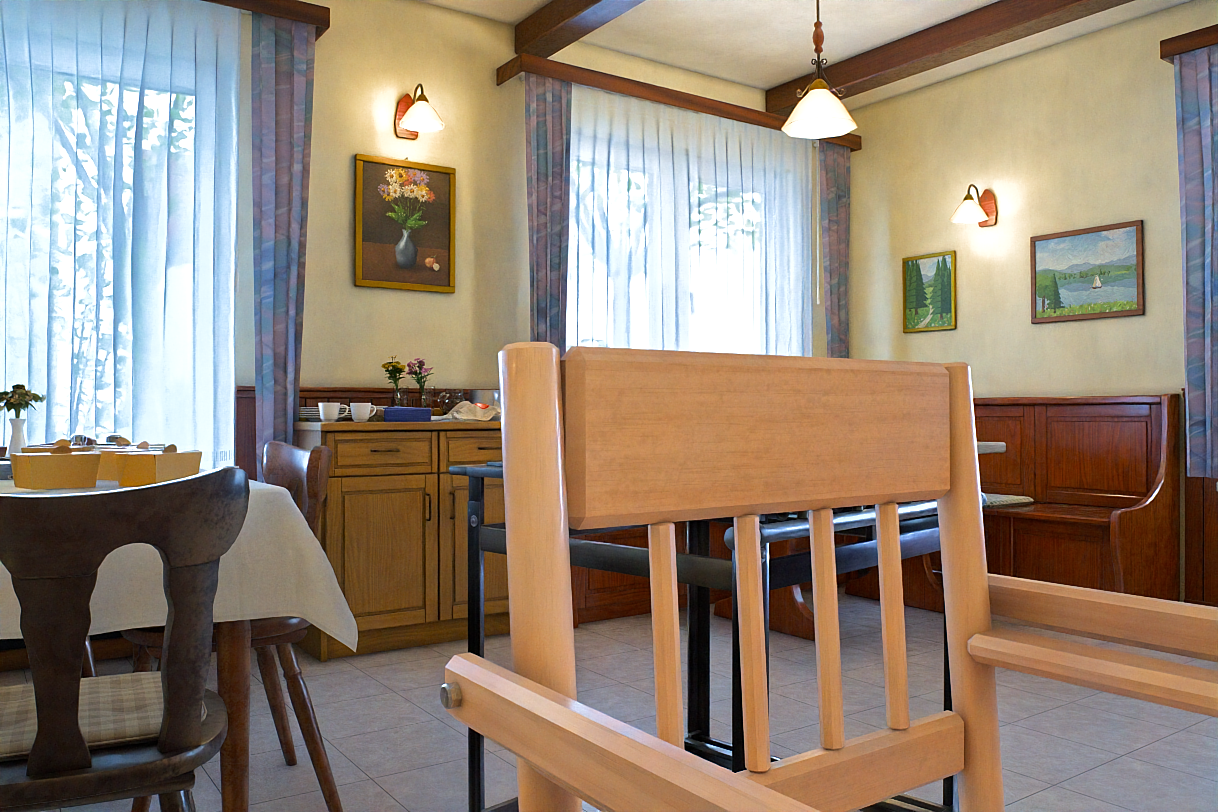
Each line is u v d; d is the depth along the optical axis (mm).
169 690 1213
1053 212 4641
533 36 4282
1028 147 4751
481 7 4235
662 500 490
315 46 3899
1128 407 4262
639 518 486
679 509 496
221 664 1816
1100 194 4446
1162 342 4211
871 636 3799
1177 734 2596
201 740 1269
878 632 3868
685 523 4341
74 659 1138
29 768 1133
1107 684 539
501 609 3802
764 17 4345
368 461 3498
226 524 1244
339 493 3433
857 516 1498
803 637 3763
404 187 4101
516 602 445
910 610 4293
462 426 3700
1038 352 4706
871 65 4718
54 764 1145
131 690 1408
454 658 444
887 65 4636
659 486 489
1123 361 4355
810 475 551
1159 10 4209
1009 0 4091
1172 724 2681
